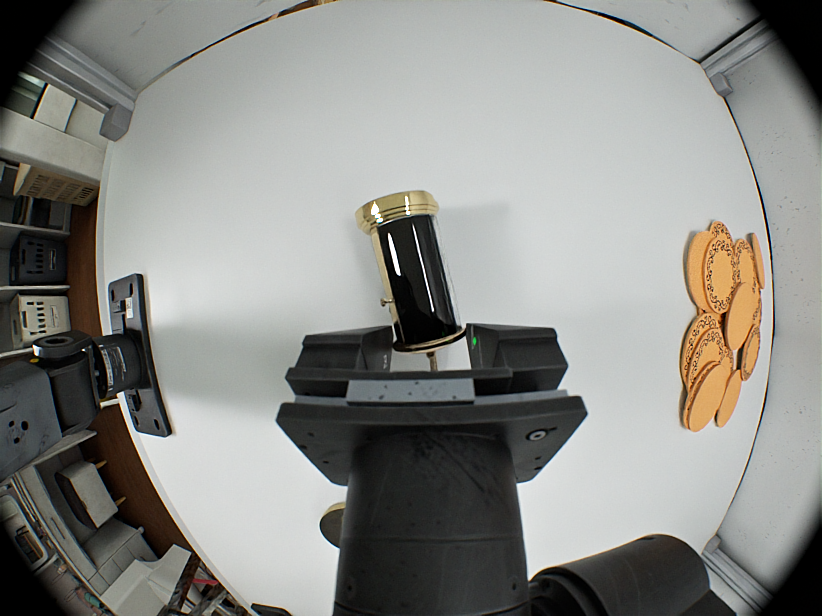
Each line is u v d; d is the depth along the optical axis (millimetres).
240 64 195
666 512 251
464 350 222
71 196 676
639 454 237
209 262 212
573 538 244
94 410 128
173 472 227
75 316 903
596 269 220
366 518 62
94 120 242
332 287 217
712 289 207
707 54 163
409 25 197
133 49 119
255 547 236
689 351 221
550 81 205
